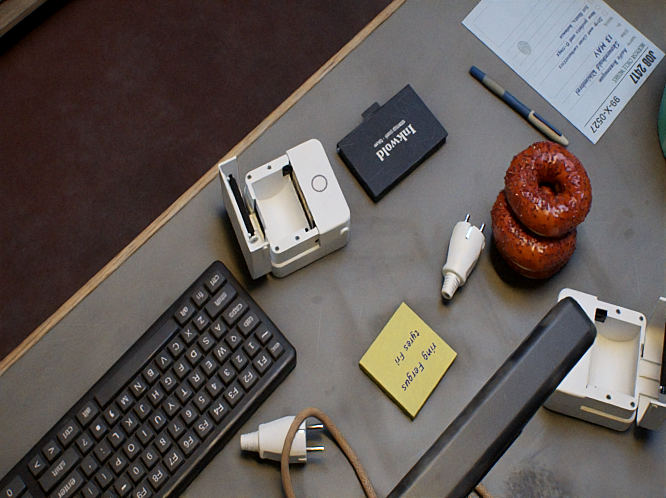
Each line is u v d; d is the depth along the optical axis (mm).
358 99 1255
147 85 2402
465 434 656
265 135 1233
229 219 1187
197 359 1093
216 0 2503
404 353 1111
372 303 1145
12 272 2206
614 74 1269
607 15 1306
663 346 1049
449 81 1266
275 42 2452
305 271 1161
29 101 2383
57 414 1092
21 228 2249
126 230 2248
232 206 1116
